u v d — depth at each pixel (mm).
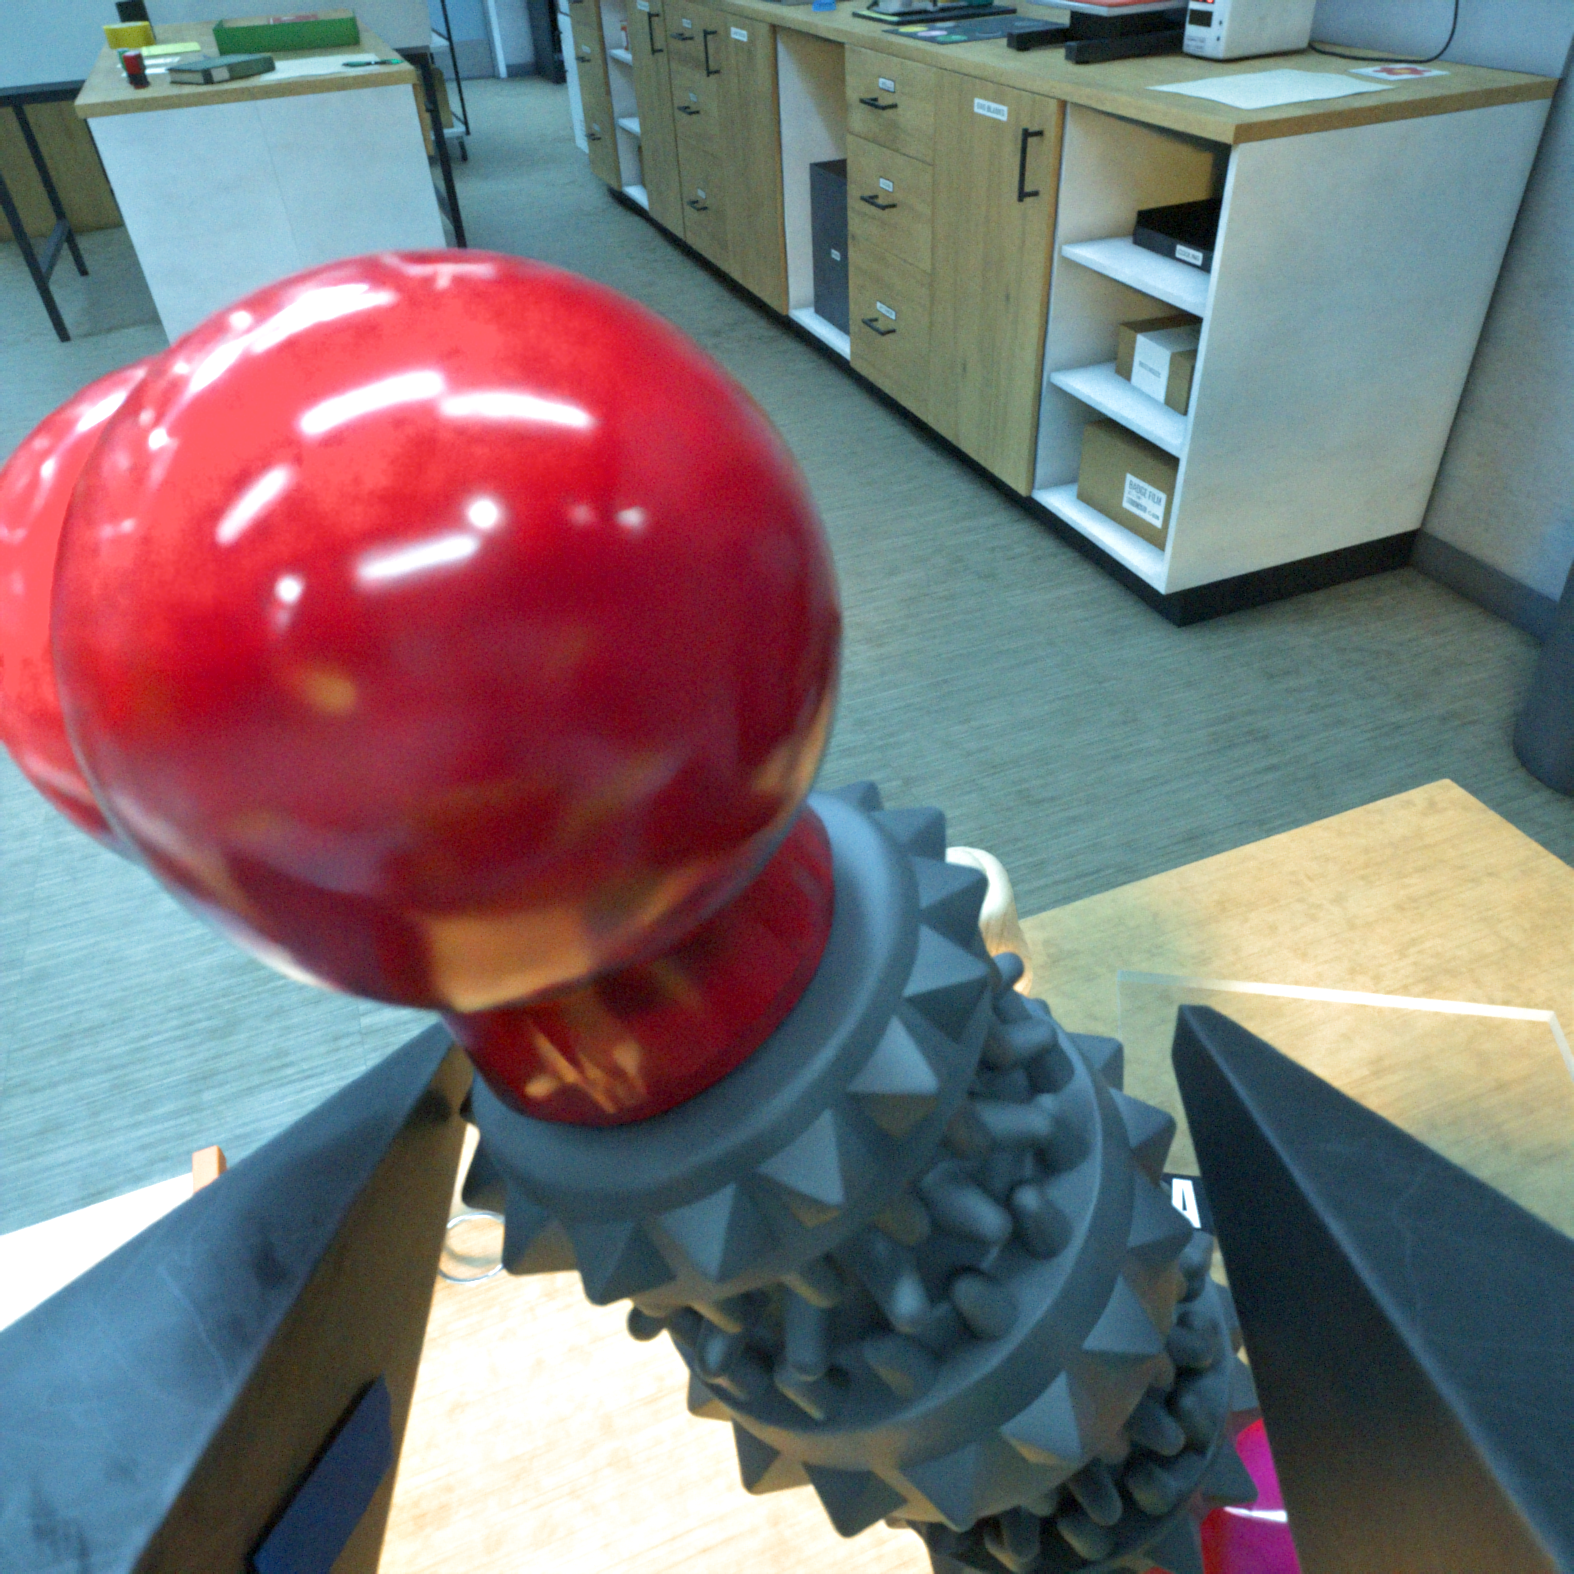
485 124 7105
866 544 2699
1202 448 2119
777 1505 336
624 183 5147
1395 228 2001
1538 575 2249
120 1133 1530
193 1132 1526
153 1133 1527
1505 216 2073
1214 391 2056
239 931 52
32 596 66
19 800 2093
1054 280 2353
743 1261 76
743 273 3956
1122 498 2448
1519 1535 54
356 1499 76
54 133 5191
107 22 3690
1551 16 1935
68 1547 53
